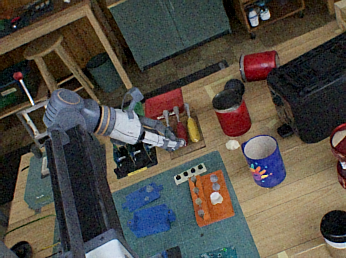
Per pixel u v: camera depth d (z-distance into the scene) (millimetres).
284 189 998
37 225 1234
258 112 1235
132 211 1124
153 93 3244
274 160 969
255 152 1044
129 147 1249
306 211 933
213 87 1412
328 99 976
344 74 958
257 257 893
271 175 990
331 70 990
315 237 879
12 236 1240
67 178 588
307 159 1038
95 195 595
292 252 874
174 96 1441
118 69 3326
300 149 1071
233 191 1049
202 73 3192
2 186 3086
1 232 2713
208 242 967
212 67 3201
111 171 1289
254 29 3225
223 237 961
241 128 1169
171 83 3256
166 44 3406
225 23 3385
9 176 3147
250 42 3268
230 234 960
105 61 3544
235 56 3202
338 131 903
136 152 1240
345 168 902
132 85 3462
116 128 833
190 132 1213
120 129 830
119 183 1235
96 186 607
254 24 3233
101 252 520
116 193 1205
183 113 1304
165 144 865
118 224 613
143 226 1072
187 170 1163
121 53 3757
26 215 1287
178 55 3540
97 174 645
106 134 838
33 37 3079
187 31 3370
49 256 1084
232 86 1281
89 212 578
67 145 687
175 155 1220
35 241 1188
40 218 1247
